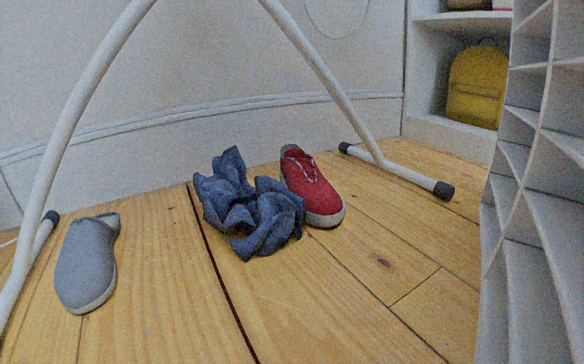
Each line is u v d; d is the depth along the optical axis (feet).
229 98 1.998
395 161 2.285
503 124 1.202
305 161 1.598
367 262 1.118
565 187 0.576
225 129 2.029
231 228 1.197
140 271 1.078
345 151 2.413
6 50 0.994
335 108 2.484
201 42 1.711
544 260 0.634
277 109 2.188
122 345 0.713
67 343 0.666
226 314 0.884
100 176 1.647
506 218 0.896
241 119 2.064
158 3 1.438
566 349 0.348
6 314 0.647
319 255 1.185
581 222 0.466
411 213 1.468
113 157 1.655
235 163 1.697
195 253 1.215
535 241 0.695
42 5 1.020
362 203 1.612
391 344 0.730
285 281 1.042
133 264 1.120
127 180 1.771
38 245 1.088
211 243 1.290
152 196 1.805
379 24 2.407
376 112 2.784
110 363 0.638
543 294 0.515
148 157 1.797
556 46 0.463
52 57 1.204
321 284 1.017
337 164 2.252
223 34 1.764
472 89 2.382
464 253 1.093
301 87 2.275
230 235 1.353
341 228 1.376
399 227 1.348
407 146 2.712
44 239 1.175
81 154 1.517
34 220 0.827
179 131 1.848
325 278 1.047
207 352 0.732
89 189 1.631
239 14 1.752
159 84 1.685
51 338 0.665
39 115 1.290
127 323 0.804
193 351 0.731
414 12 2.406
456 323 0.755
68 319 0.766
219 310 0.901
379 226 1.371
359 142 2.823
